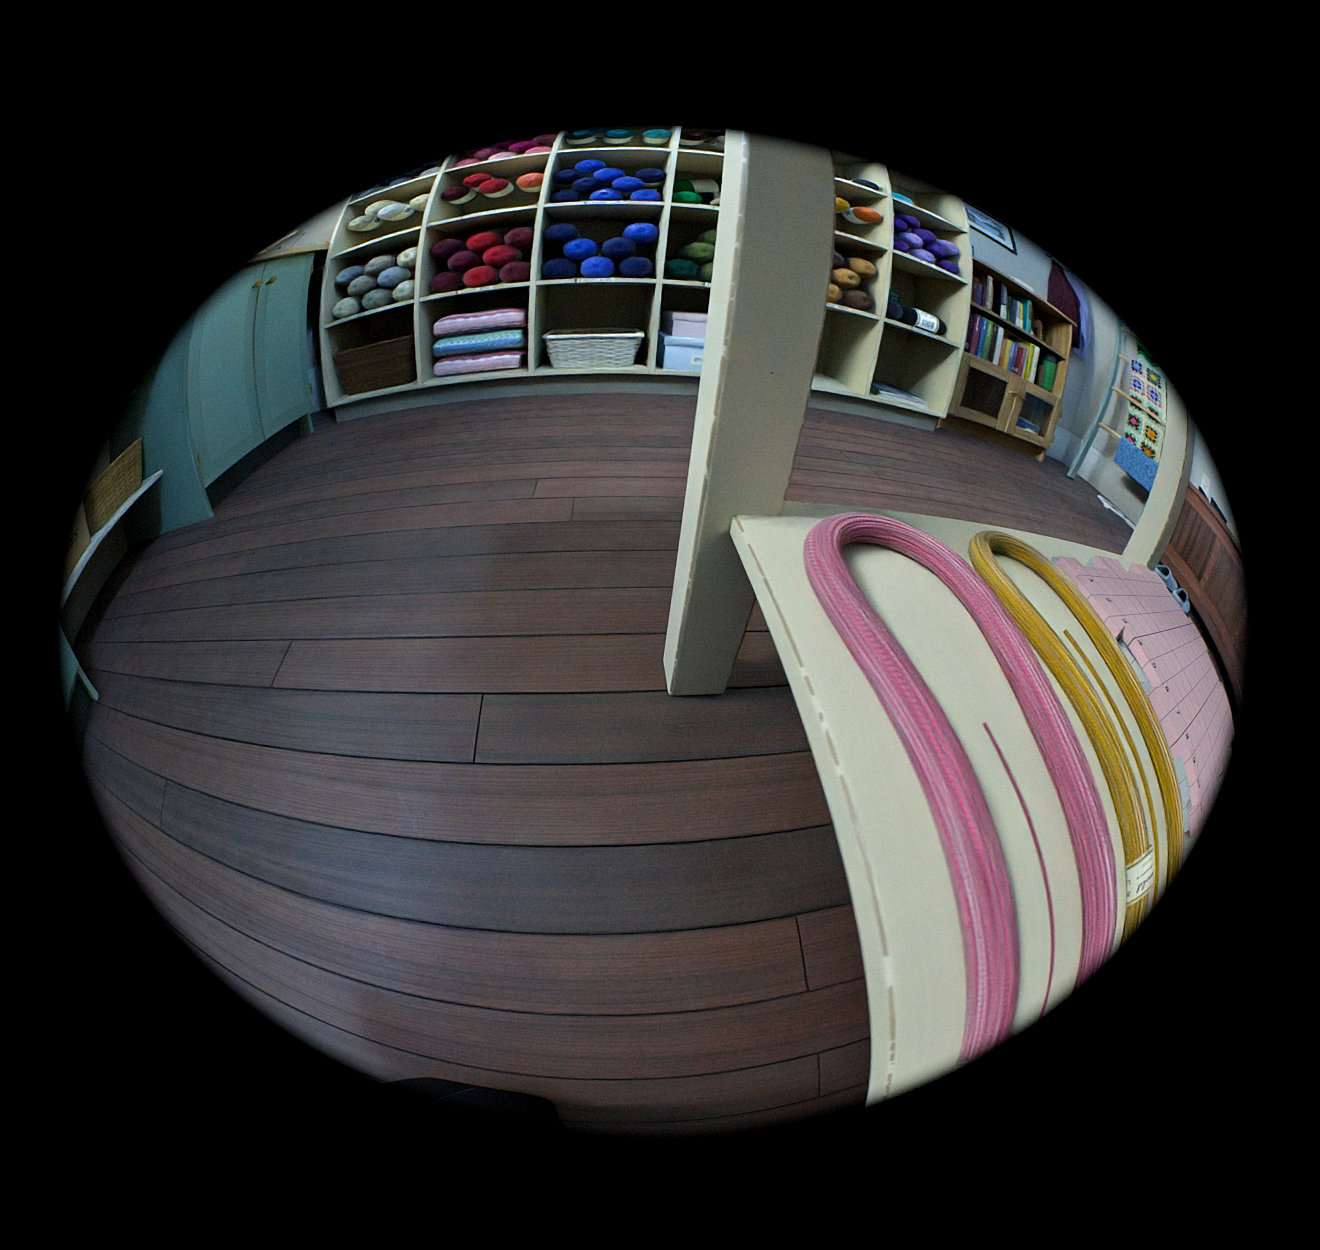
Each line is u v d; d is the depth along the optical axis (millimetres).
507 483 756
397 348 1002
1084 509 1120
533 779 369
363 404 1140
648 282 937
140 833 192
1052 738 149
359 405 1138
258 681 408
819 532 242
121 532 585
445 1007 199
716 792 371
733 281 166
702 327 1106
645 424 1021
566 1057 177
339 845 294
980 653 207
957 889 110
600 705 432
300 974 175
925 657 203
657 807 358
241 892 220
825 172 81
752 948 266
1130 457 1011
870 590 238
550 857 318
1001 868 103
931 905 113
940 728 148
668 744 405
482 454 859
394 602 519
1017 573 273
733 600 348
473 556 593
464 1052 162
